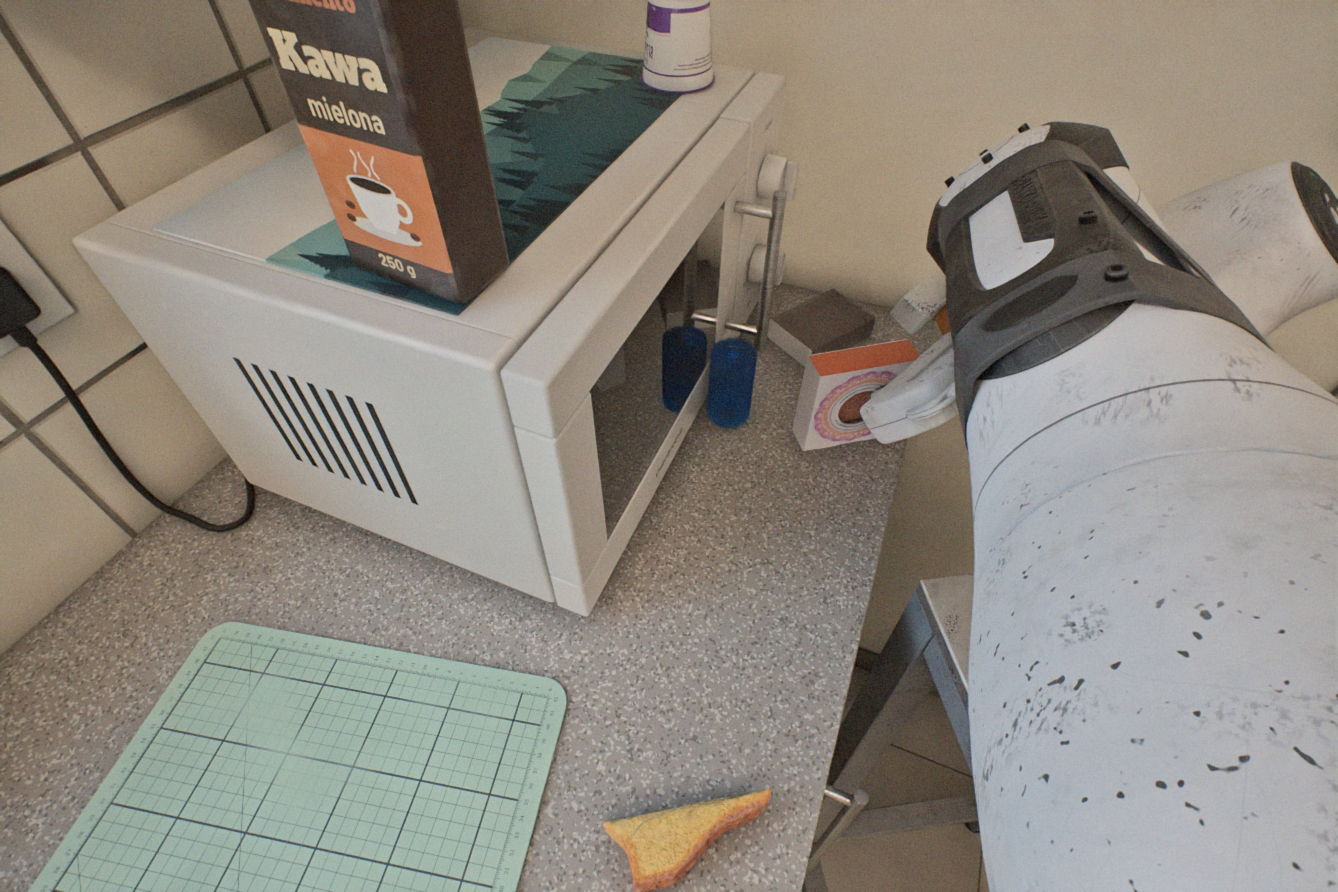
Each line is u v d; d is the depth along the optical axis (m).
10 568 0.515
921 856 1.215
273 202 0.460
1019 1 0.574
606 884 0.423
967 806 1.146
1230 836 0.086
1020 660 0.133
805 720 0.491
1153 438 0.159
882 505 0.622
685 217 0.470
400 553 0.588
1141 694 0.106
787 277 0.854
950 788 1.291
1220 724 0.095
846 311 0.774
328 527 0.607
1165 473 0.144
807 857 0.433
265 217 0.447
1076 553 0.140
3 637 0.524
